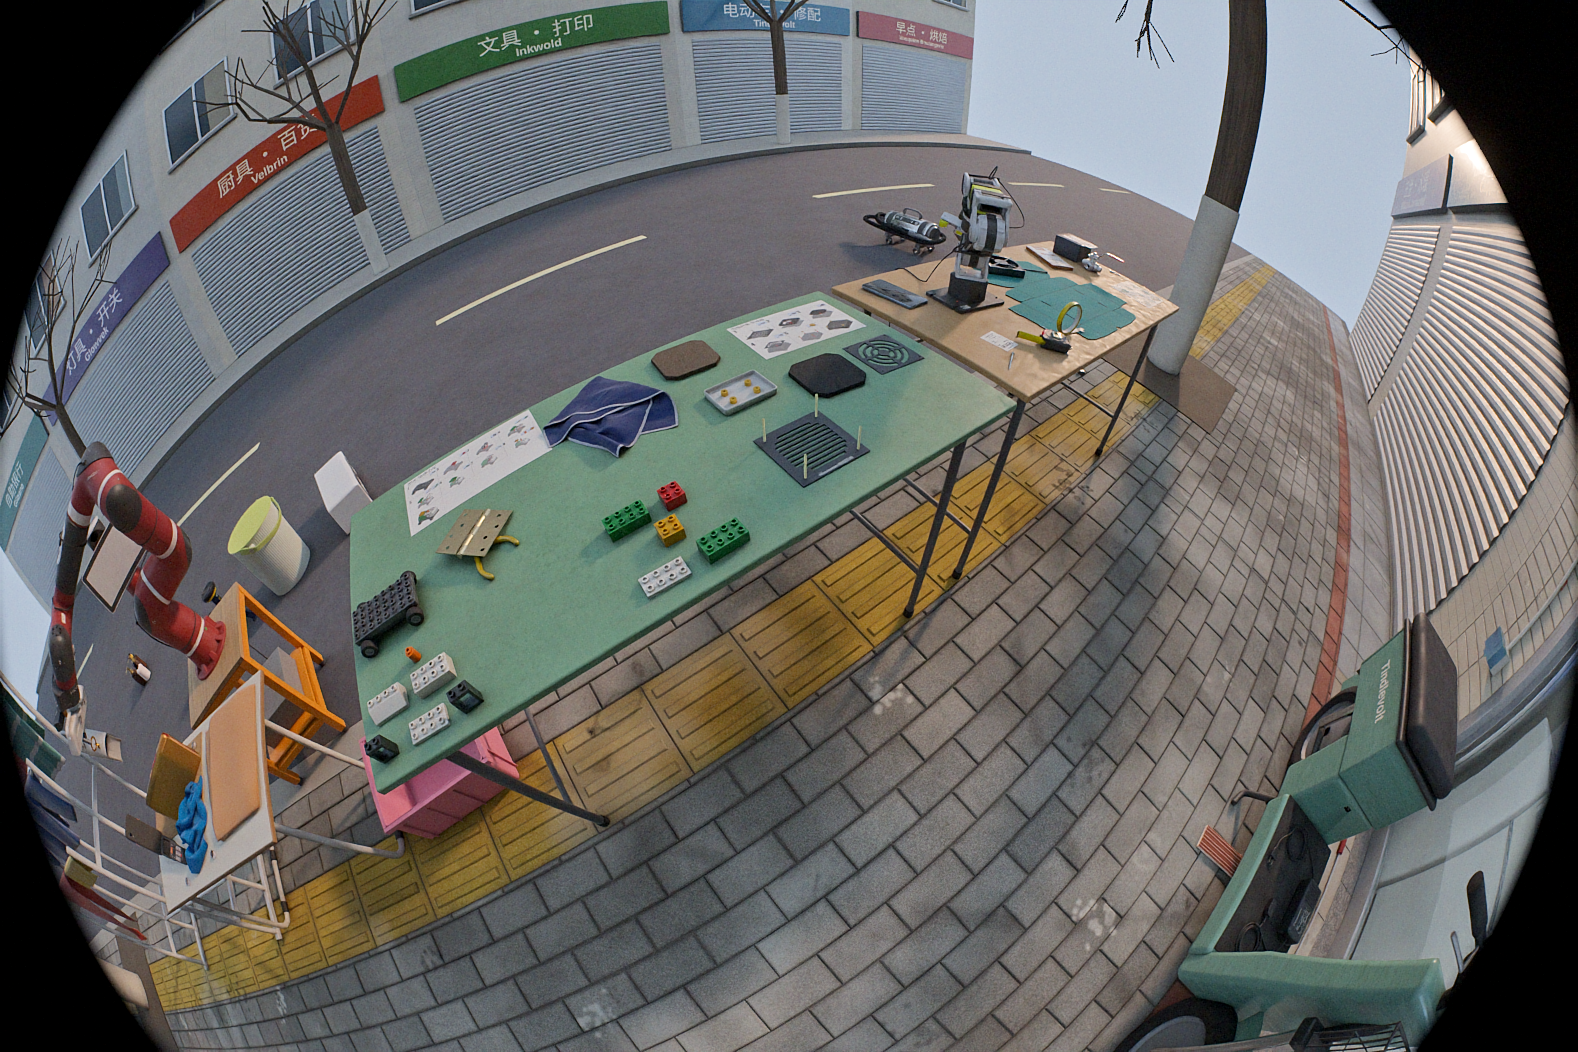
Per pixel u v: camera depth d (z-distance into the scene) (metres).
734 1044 0.736
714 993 0.820
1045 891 0.918
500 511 0.700
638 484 0.730
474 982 0.762
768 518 0.679
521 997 0.761
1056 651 1.319
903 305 1.074
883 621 1.410
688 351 0.947
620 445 0.760
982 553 1.550
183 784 0.436
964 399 0.842
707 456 0.761
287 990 0.515
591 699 1.283
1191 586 1.420
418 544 0.676
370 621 0.549
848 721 1.236
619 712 1.259
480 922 0.874
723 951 0.887
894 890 0.966
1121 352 2.416
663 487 0.691
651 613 0.593
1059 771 1.105
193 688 0.664
